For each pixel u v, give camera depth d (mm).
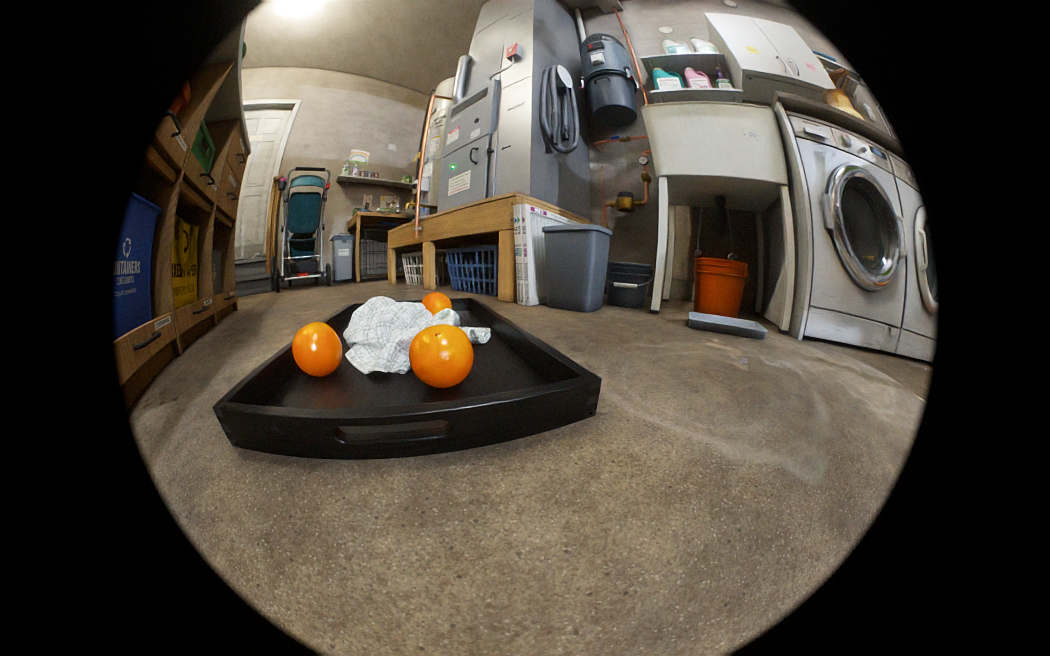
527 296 885
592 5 811
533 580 66
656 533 87
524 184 948
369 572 50
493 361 364
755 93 491
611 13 796
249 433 91
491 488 139
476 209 1014
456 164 1170
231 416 81
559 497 132
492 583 63
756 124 371
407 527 93
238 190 470
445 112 1384
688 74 684
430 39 1300
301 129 1366
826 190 255
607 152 1310
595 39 772
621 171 1287
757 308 808
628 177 1270
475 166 1077
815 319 372
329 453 130
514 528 105
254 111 718
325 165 1814
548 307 872
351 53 1077
